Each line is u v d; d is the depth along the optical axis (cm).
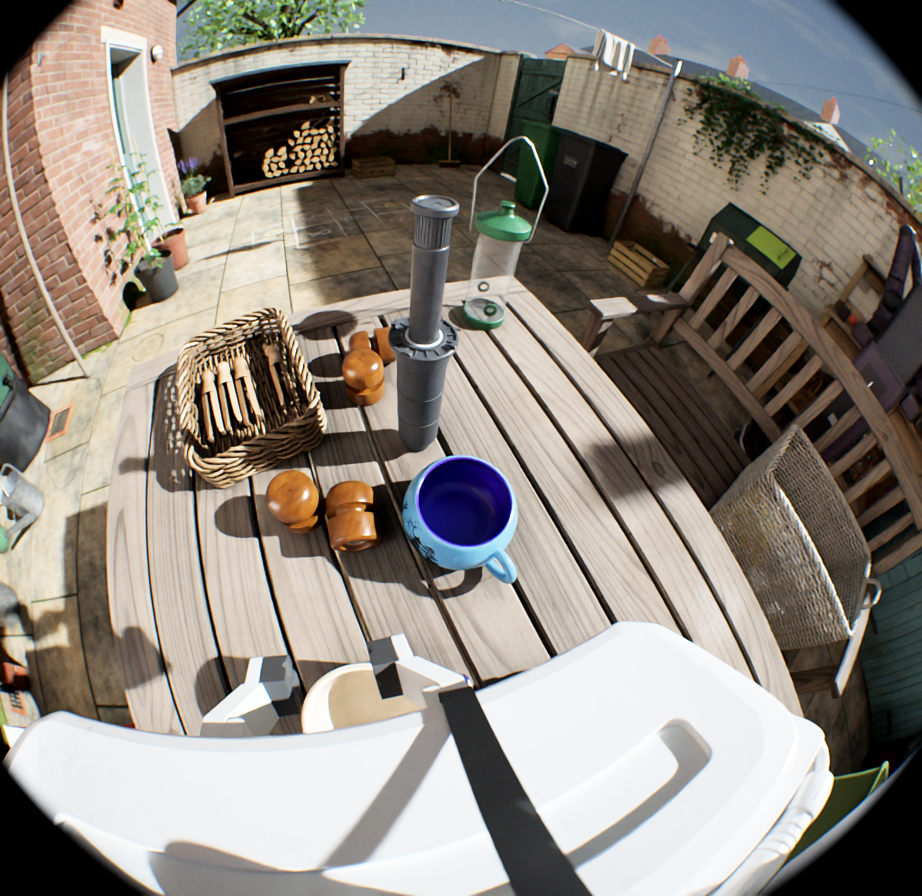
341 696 20.7
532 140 251.1
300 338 46.4
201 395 37.1
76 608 57.3
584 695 6.0
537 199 292.9
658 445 42.9
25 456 75.1
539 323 55.4
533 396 46.1
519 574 30.9
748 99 97.9
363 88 268.9
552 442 40.9
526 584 30.3
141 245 137.4
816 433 83.2
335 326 49.6
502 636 27.1
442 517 32.9
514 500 29.0
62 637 47.3
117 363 125.3
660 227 230.6
